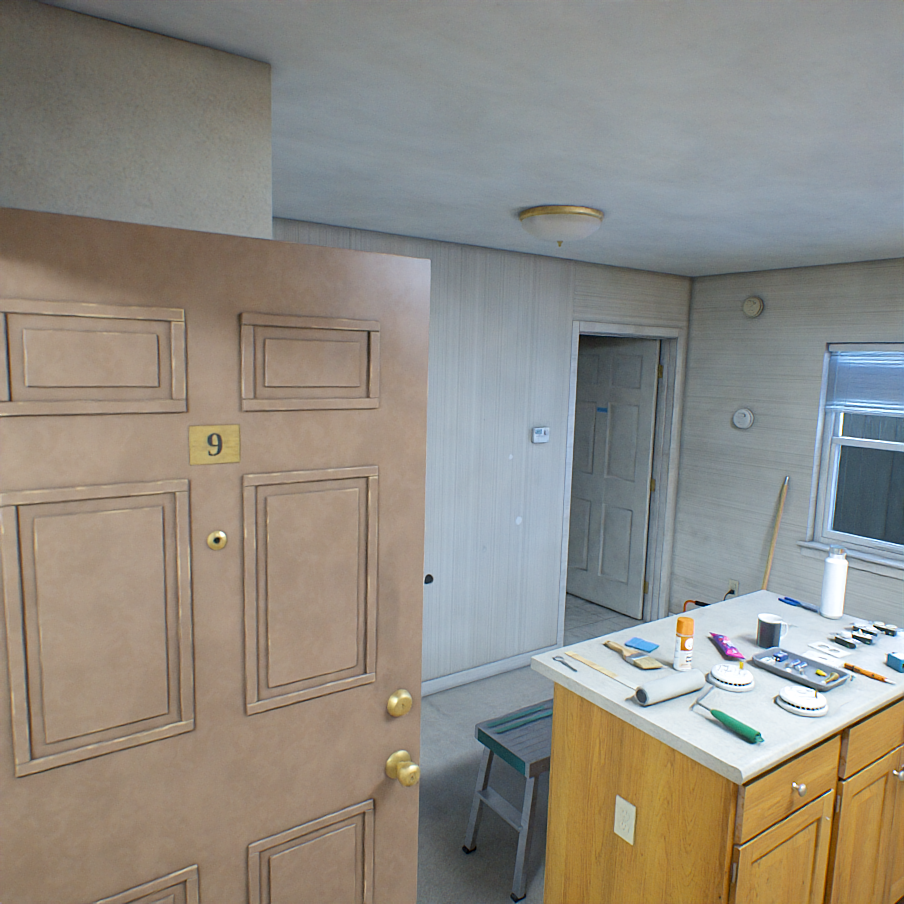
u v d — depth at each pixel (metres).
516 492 4.098
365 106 1.690
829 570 2.647
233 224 1.454
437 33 1.300
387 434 1.495
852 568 4.010
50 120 1.251
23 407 1.105
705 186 2.354
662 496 4.928
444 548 3.851
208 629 1.327
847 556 4.016
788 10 1.181
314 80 1.538
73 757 1.213
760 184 2.309
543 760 2.416
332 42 1.349
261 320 1.303
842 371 4.024
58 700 1.189
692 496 4.867
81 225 1.125
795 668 2.198
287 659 1.423
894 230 3.002
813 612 2.727
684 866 1.821
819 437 4.156
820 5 1.162
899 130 1.754
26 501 1.124
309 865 1.514
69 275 1.124
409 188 2.496
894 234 3.090
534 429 4.086
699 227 3.055
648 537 5.057
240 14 1.248
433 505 3.773
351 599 1.490
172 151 1.371
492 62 1.420
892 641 2.457
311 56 1.415
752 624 2.582
